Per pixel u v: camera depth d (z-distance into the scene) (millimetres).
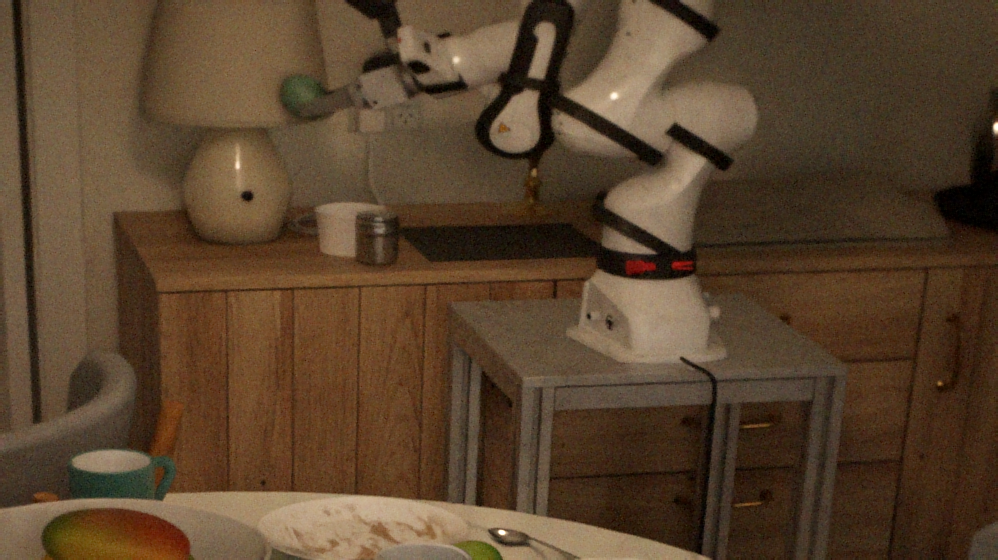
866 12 3837
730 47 3816
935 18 3866
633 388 3004
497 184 3840
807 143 3921
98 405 2750
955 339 3622
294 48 3355
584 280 3448
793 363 3052
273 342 3391
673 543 3684
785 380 3041
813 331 3565
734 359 3064
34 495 2625
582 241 3572
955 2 3861
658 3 2915
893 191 3742
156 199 3733
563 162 3846
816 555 3170
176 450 3436
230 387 3409
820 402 3064
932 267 3564
